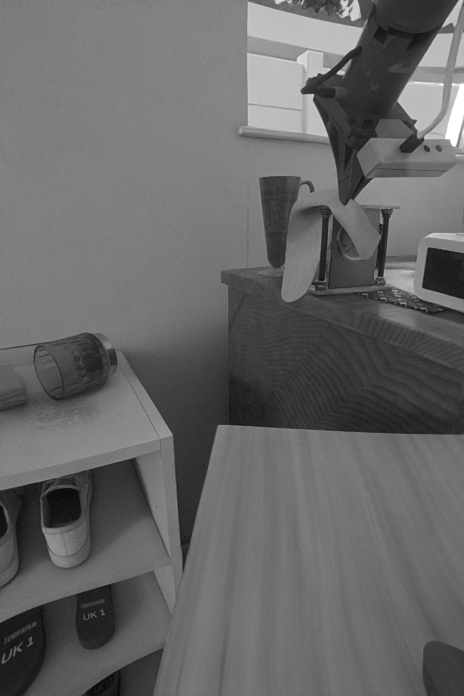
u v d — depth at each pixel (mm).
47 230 606
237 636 146
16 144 545
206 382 826
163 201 667
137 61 574
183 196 679
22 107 533
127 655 535
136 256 679
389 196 872
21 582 450
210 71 624
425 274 401
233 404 759
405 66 294
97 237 642
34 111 541
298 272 498
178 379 794
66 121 563
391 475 240
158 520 525
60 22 525
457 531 191
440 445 268
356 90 317
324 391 482
